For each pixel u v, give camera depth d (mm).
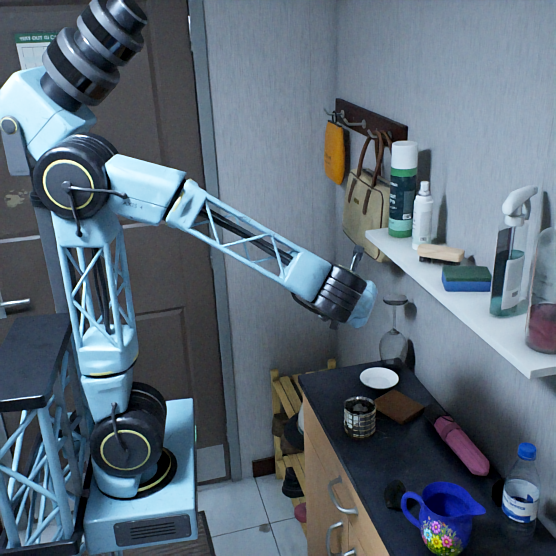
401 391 1774
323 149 2276
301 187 2313
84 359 1122
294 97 2177
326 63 2159
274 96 2158
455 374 1641
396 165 1564
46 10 1899
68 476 1431
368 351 2252
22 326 1235
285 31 2085
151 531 1194
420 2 1553
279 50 2103
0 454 1056
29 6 1888
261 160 2235
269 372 2599
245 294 2429
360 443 1581
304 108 2200
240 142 2191
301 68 2144
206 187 2213
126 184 981
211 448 2679
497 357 1436
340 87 2154
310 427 1857
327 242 2429
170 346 2439
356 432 1580
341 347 2556
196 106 2109
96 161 962
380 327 2105
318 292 1054
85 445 1306
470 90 1391
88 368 1125
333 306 1042
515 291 1214
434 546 1237
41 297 2235
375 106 1892
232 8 2018
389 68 1766
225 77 2094
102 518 1174
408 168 1558
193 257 2318
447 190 1545
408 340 1898
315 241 2414
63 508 1113
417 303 1800
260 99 2150
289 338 2558
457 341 1605
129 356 1135
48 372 1078
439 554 1246
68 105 1130
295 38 2101
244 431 2686
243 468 2763
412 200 1598
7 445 1051
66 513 1119
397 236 1634
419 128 1641
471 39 1363
